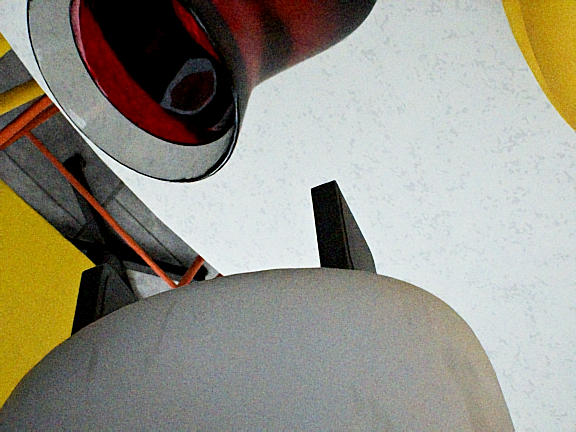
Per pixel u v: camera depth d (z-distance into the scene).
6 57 1.629
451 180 0.268
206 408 0.083
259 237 0.340
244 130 0.304
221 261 0.365
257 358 0.087
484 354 0.100
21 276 0.589
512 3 0.185
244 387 0.084
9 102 0.650
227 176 0.325
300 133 0.290
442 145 0.261
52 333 0.587
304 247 0.329
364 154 0.280
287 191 0.313
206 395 0.085
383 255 0.307
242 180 0.322
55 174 1.810
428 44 0.240
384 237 0.301
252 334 0.090
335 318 0.091
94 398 0.090
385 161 0.277
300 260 0.335
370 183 0.287
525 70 0.229
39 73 0.347
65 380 0.096
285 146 0.298
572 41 0.141
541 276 0.274
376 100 0.263
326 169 0.294
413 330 0.093
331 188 0.124
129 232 1.804
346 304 0.093
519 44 0.193
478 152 0.255
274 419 0.081
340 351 0.087
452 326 0.098
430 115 0.256
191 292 0.099
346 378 0.085
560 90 0.152
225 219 0.344
